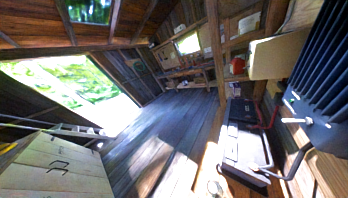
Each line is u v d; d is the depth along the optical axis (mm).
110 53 1824
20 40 1054
